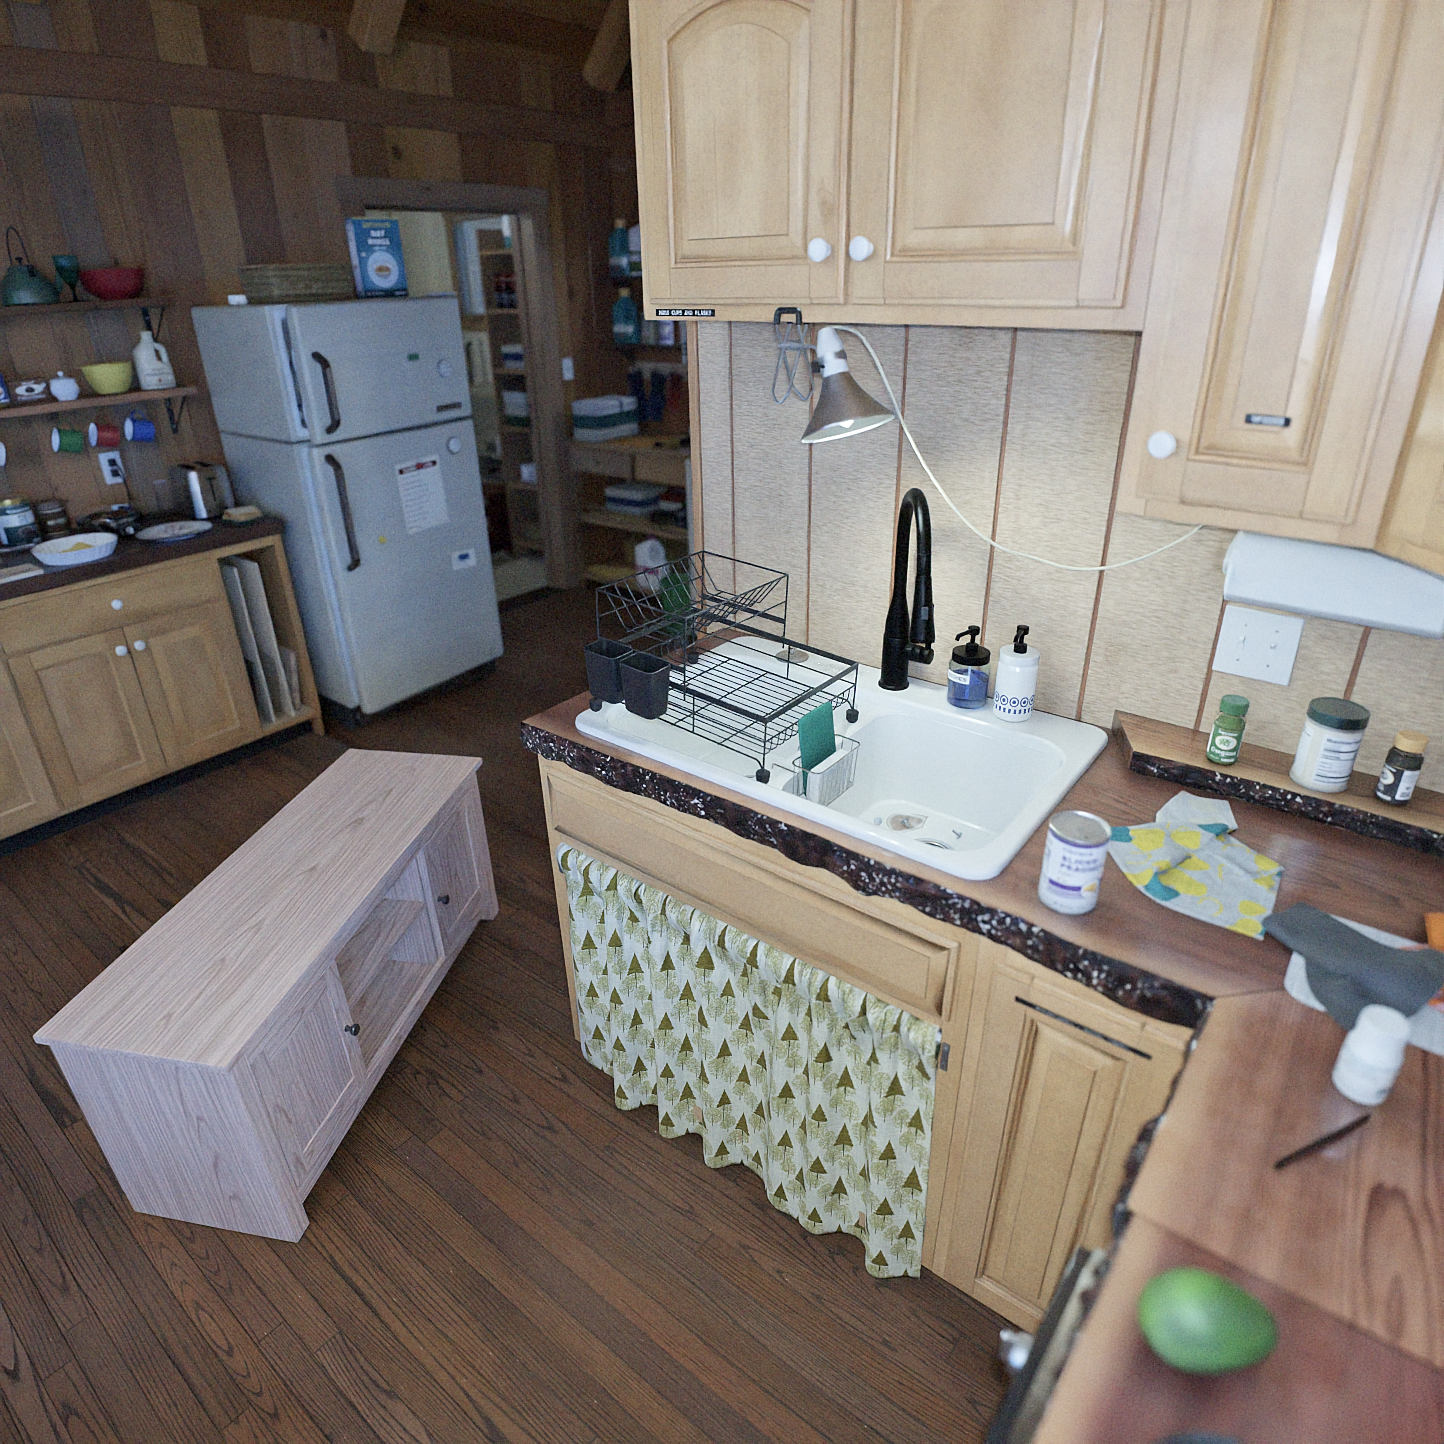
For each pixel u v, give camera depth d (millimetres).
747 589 2060
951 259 1203
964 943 1247
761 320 1440
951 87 1122
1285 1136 852
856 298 1311
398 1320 1601
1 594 2690
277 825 2167
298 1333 1578
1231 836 1317
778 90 1263
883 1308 1611
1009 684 1608
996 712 1650
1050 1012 1168
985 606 1715
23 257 2990
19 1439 1407
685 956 1690
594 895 1819
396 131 3894
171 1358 1534
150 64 3098
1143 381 1127
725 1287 1653
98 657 2967
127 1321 1591
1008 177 1120
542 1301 1633
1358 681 1359
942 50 1112
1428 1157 823
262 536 3290
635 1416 1456
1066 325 1160
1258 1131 859
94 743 3020
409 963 2359
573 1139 1955
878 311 1313
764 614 1753
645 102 1401
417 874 2223
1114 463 1470
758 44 1255
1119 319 1118
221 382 3407
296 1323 1594
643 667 1576
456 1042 2214
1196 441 1100
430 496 3628
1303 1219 774
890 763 1775
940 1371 1510
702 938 1596
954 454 1638
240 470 3564
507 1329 1587
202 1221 1759
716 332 1862
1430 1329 682
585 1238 1746
